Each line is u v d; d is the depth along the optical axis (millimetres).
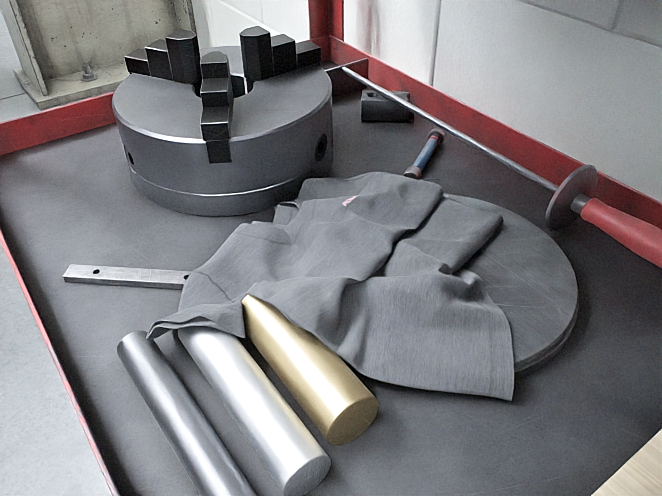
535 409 460
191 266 595
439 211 616
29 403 764
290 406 466
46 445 717
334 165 734
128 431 452
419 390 476
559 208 593
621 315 534
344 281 493
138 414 463
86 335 527
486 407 462
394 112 805
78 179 720
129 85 696
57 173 731
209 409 466
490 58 765
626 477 394
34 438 725
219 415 461
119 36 1512
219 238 628
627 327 523
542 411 459
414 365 468
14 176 727
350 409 416
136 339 483
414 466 426
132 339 483
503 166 725
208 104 605
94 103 801
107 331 530
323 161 697
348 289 521
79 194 695
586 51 651
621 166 669
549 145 740
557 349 494
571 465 425
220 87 604
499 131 733
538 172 706
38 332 857
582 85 670
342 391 421
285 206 641
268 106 650
